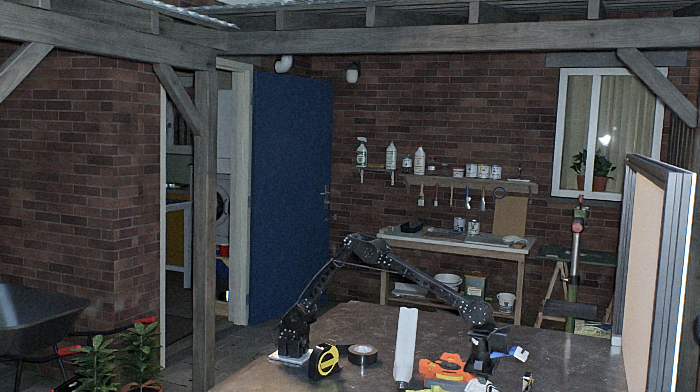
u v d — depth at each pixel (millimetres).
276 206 4974
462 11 3827
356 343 2311
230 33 3038
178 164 7245
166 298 5579
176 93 2846
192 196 6464
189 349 4329
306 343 2158
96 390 2795
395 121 5348
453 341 2373
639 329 1778
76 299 3597
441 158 5212
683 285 1111
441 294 1836
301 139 5143
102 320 3582
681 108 2473
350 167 5559
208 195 3103
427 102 5218
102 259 3539
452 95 5127
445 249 4692
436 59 5154
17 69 2075
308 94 5160
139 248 3695
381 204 5469
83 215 3568
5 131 3768
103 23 2621
